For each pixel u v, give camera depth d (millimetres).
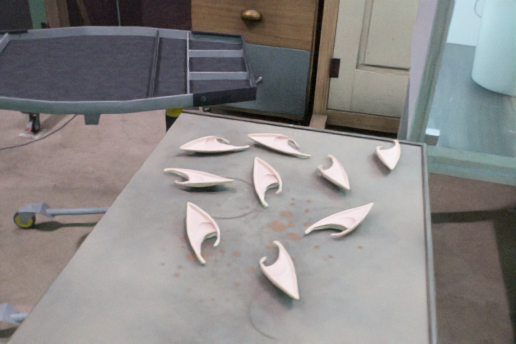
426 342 615
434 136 1244
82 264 692
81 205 2195
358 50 2434
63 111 1289
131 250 717
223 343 600
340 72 2491
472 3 1755
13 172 2363
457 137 1293
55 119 2769
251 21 2440
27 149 2522
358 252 736
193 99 1350
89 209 2055
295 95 2582
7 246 1976
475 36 1805
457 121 1361
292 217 792
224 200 818
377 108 2547
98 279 671
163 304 643
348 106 2570
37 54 1568
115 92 1389
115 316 625
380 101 2526
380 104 2534
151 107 1325
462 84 1552
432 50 1144
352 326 629
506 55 1452
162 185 842
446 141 1274
